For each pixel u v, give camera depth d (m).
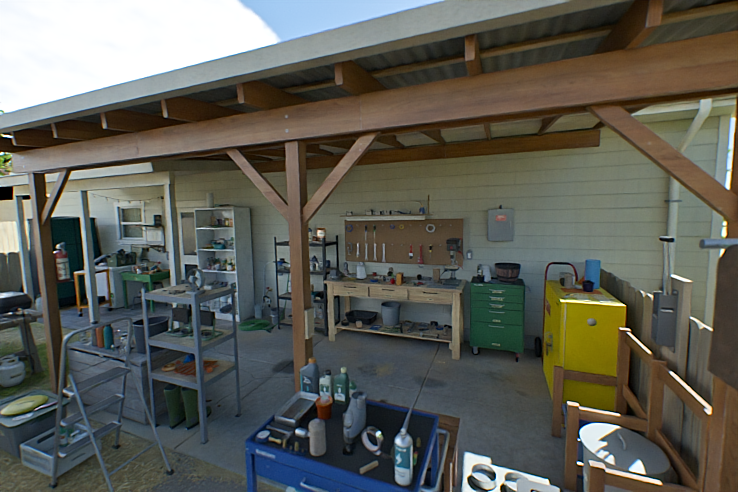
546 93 1.377
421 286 4.128
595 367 2.580
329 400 1.669
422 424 1.592
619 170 3.769
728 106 3.114
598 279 3.002
